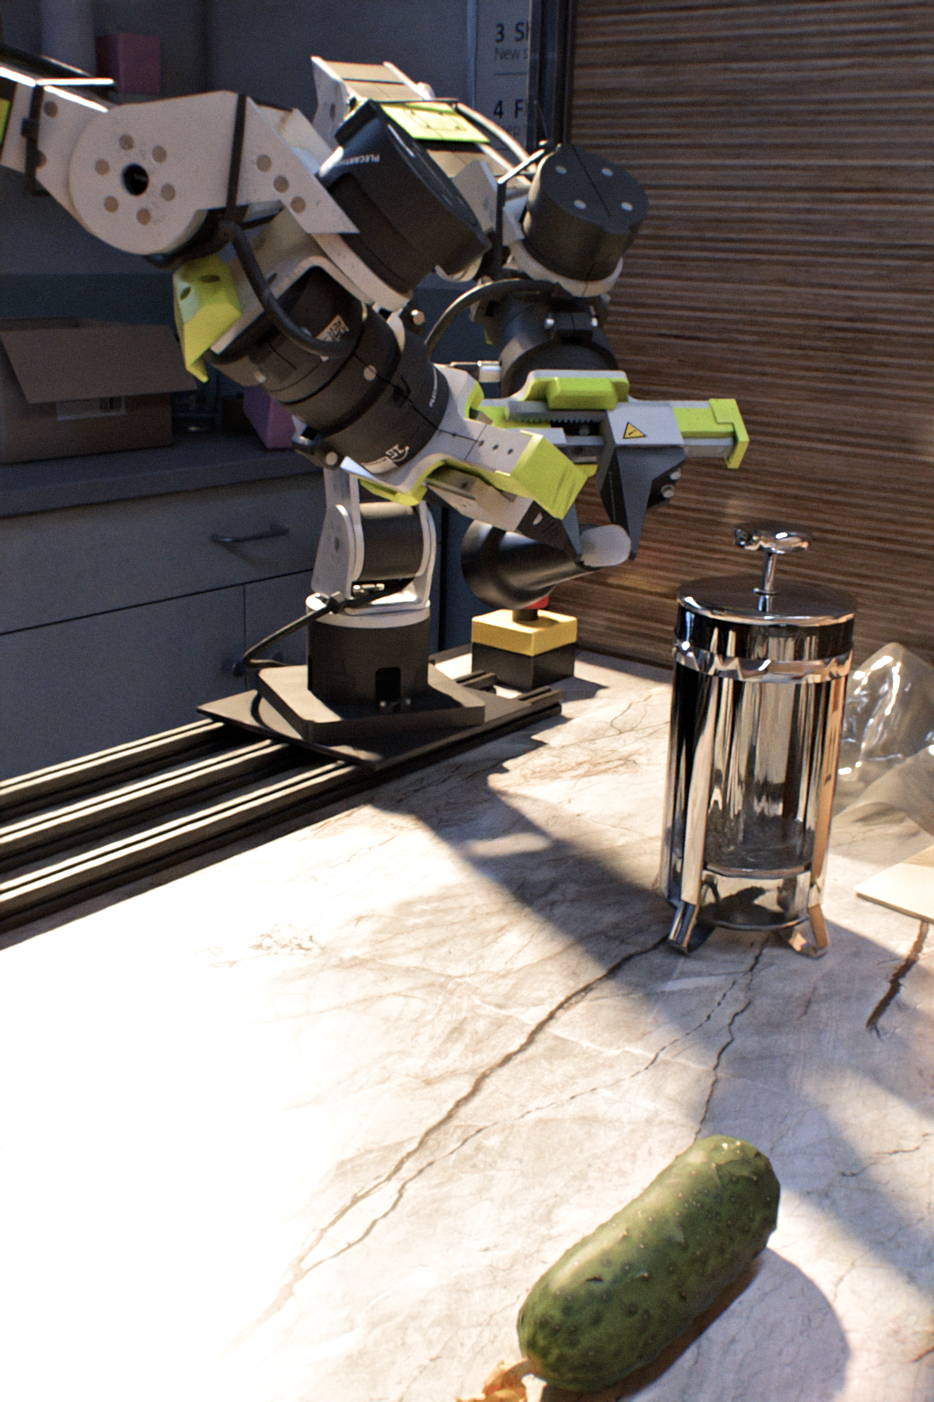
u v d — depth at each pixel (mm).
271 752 1096
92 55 2594
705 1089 721
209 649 2443
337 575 1119
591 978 824
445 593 2893
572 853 987
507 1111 698
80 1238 603
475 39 2565
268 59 2892
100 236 601
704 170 1269
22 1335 550
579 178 802
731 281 1276
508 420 795
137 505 2269
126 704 2335
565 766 1144
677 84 1267
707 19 1238
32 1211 618
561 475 629
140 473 2240
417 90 1050
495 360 2698
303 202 584
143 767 1094
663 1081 727
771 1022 784
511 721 1215
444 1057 742
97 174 595
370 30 2721
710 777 826
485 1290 581
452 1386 533
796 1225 625
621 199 802
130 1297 571
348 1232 612
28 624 2165
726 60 1236
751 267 1262
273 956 837
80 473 2224
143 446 2465
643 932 880
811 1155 673
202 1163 653
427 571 1128
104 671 2288
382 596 1128
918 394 1199
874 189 1185
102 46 2662
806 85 1200
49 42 2564
